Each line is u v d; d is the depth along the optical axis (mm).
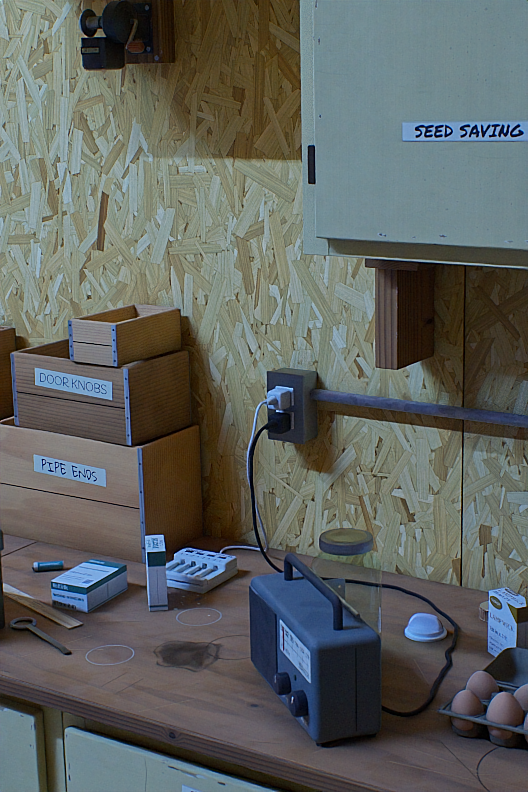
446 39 1698
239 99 2266
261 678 1906
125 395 2290
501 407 2120
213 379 2412
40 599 2204
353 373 2253
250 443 2215
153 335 2352
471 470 2171
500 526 2163
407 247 1808
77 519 2408
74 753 1894
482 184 1711
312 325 2278
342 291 2233
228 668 1940
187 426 2437
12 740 1977
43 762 1966
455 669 1920
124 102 2396
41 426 2415
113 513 2361
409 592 2187
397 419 2225
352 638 1694
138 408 2310
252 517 2426
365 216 1809
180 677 1915
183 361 2393
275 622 1803
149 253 2433
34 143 2526
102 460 2350
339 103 1797
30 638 2056
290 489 2369
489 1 1658
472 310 2114
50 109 2489
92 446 2355
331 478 2318
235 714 1803
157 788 1821
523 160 1675
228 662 1959
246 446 2402
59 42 2447
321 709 1697
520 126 1668
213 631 2066
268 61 2222
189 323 2416
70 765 1903
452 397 2163
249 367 2365
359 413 2262
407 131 1751
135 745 1846
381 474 2263
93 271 2511
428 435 2200
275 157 2251
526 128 1664
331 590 1735
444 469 2197
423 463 2216
